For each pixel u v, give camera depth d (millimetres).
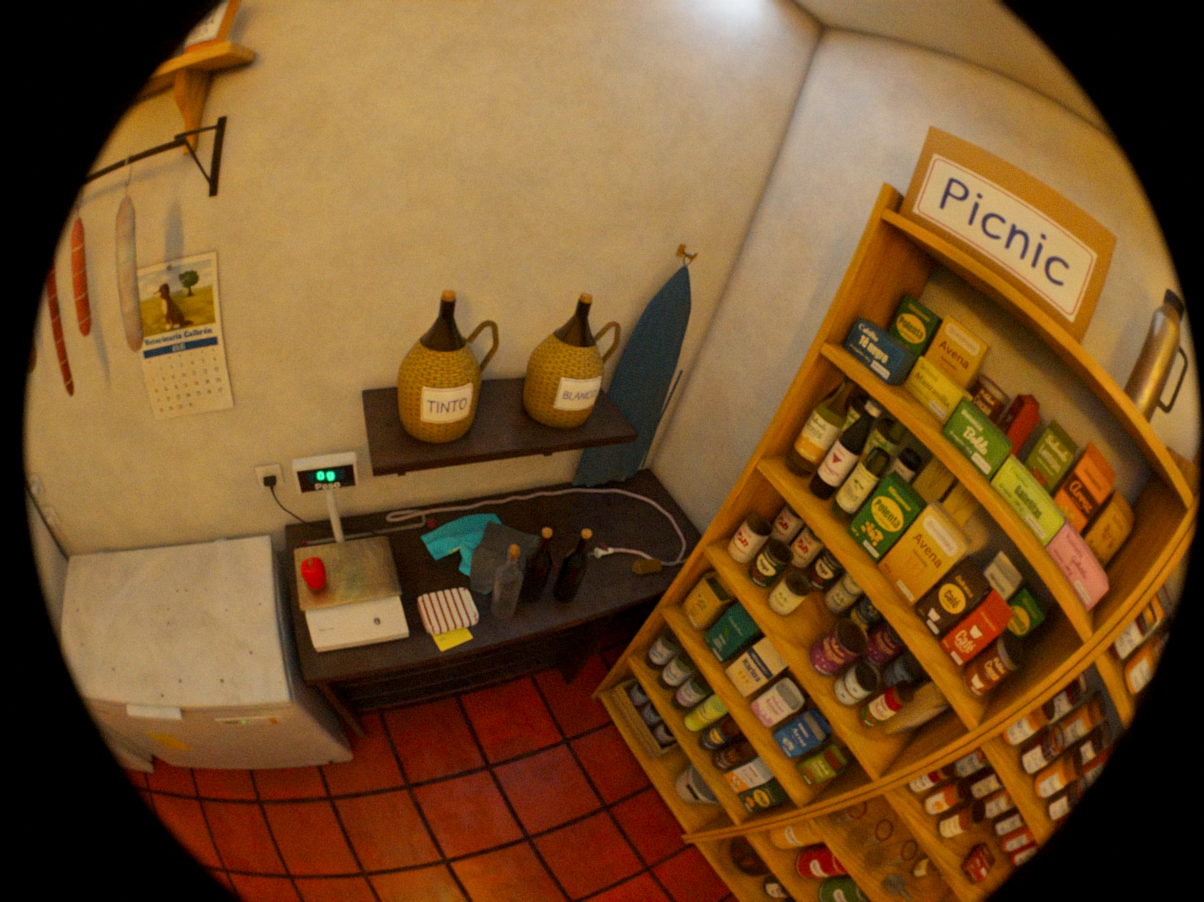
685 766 1581
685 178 1120
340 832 970
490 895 976
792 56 919
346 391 1055
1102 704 349
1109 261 288
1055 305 411
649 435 1724
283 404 965
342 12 425
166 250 529
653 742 1541
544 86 781
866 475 817
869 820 817
